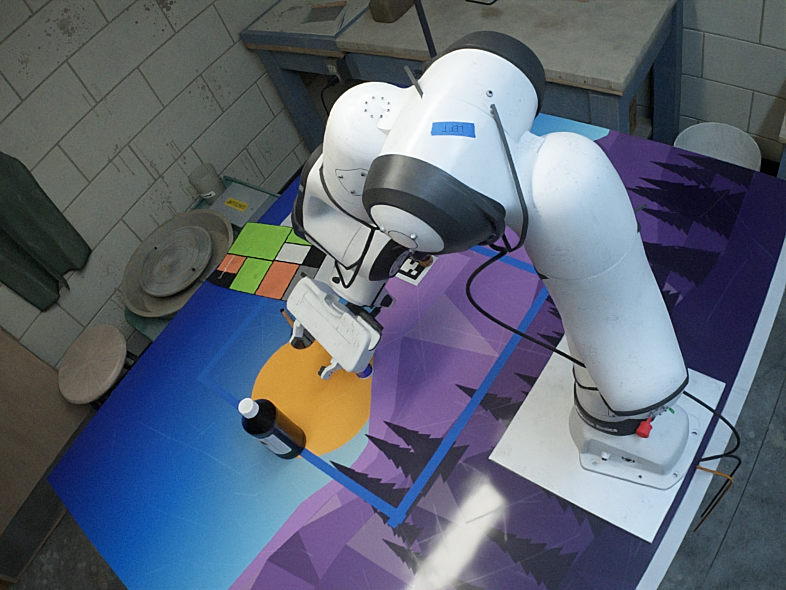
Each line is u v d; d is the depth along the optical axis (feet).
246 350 4.192
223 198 7.084
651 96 6.969
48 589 6.134
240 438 3.764
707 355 3.179
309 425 3.681
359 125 1.729
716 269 3.479
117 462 3.922
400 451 3.406
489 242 1.639
